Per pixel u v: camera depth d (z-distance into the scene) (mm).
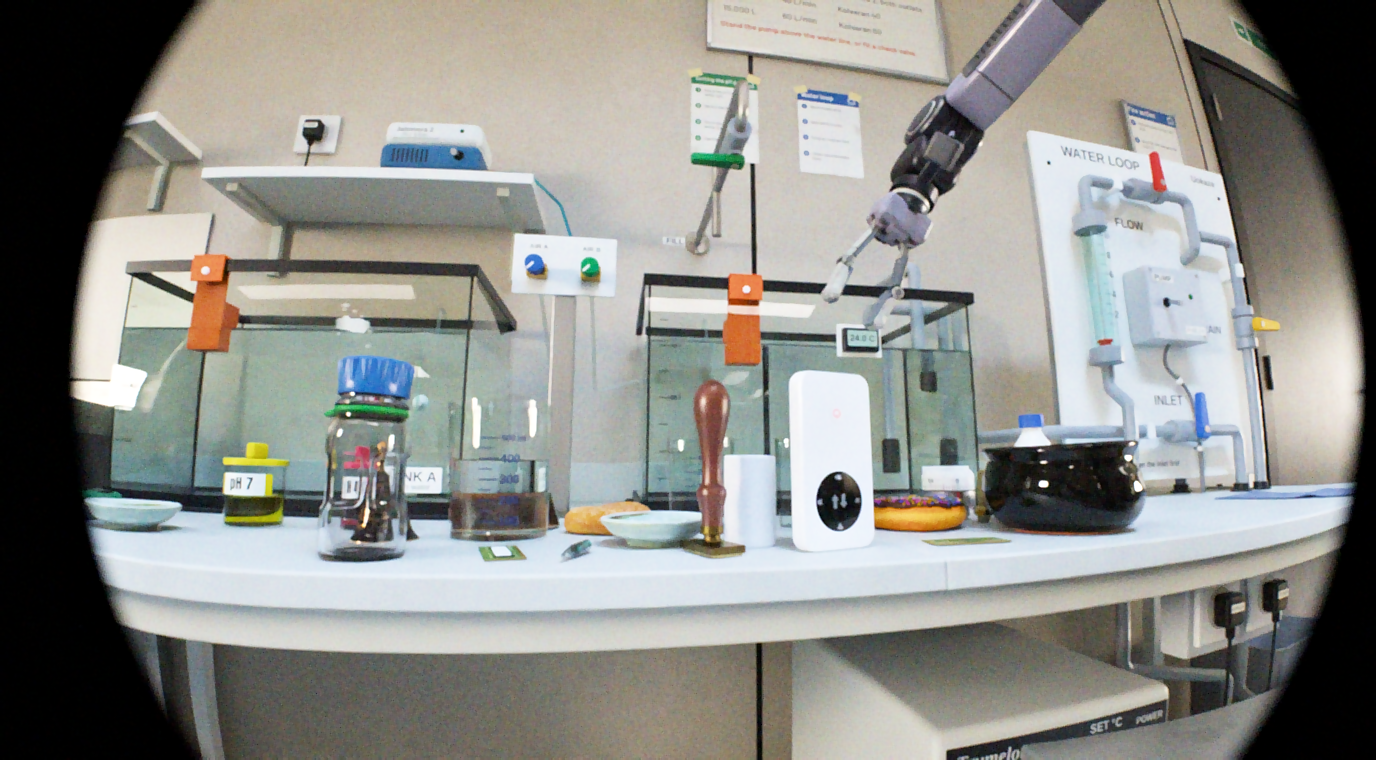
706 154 761
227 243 967
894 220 505
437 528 575
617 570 359
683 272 1121
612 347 1074
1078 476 471
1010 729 487
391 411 387
